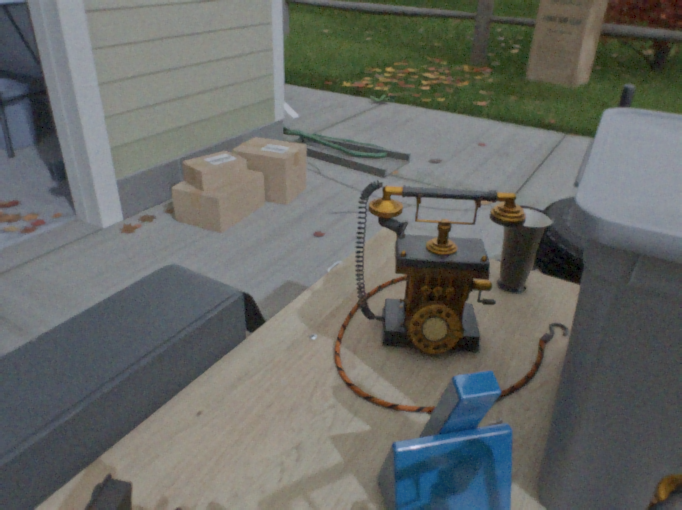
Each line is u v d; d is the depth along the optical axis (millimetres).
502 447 591
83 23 1707
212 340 797
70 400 624
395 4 10253
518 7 10194
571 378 517
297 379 792
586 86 4122
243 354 837
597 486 558
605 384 493
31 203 2172
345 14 8361
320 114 3444
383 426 718
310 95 3878
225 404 745
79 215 2048
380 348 859
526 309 964
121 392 665
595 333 474
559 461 570
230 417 725
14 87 2753
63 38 1671
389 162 2676
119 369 672
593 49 4144
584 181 475
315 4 5583
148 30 1921
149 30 1925
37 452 581
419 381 795
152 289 829
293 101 3714
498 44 6046
